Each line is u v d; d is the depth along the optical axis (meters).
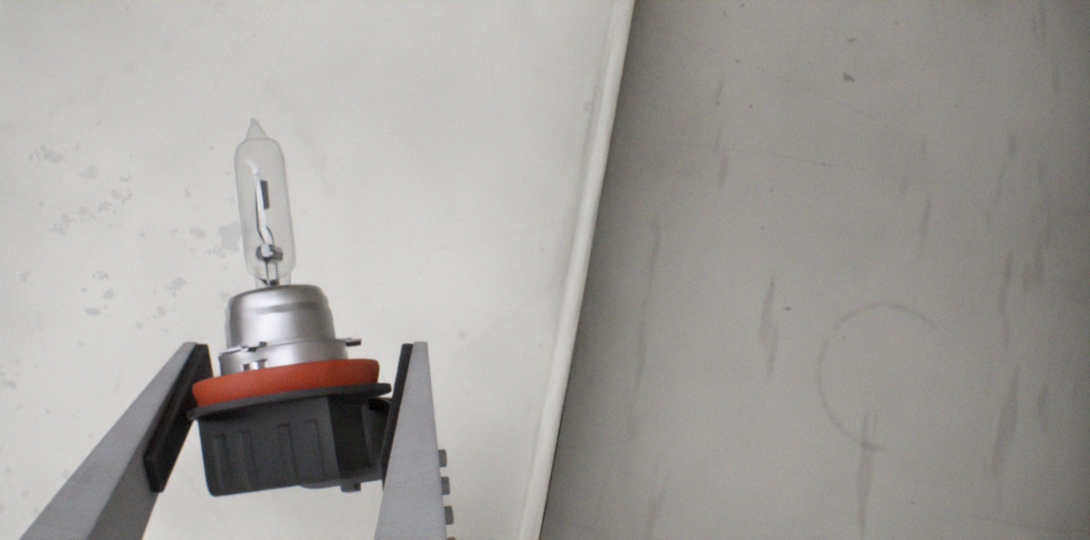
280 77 0.270
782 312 0.262
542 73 0.272
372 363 0.167
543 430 0.231
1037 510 0.250
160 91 0.268
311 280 0.256
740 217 0.268
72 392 0.247
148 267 0.256
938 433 0.255
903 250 0.267
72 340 0.251
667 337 0.259
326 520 0.242
